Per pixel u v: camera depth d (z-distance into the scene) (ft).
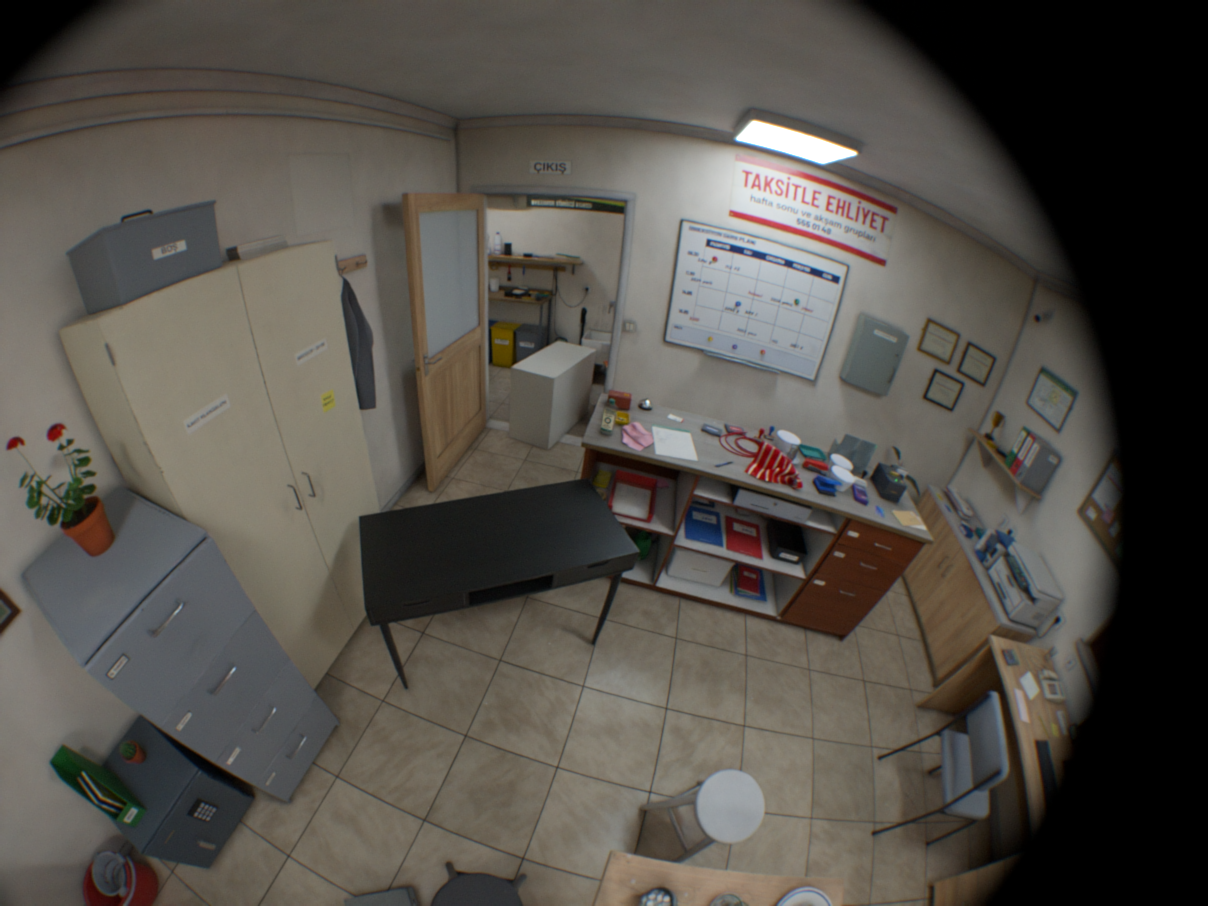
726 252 7.106
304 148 4.309
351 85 4.070
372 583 5.045
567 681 6.547
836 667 6.088
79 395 2.937
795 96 2.625
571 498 6.236
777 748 5.170
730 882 2.365
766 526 7.101
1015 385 4.358
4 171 1.232
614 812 4.830
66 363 2.692
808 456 6.036
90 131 1.770
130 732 3.960
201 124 2.813
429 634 7.306
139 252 2.299
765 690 6.014
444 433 10.202
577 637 7.191
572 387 11.608
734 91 3.202
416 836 4.670
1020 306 3.584
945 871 2.381
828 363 7.469
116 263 2.149
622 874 2.614
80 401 2.966
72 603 2.399
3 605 2.384
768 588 7.434
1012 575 3.742
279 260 3.561
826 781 4.516
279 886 3.890
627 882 2.551
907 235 4.692
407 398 9.375
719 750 5.341
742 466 5.831
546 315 15.548
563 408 11.614
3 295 1.813
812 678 6.020
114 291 2.283
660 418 6.931
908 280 5.269
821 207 5.453
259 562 4.547
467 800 5.090
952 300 4.816
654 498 7.320
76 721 3.222
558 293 14.773
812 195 5.394
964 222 3.514
